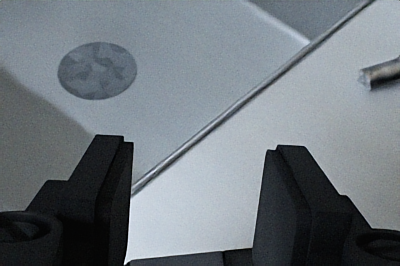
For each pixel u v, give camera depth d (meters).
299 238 0.087
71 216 0.084
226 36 0.643
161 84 0.621
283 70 0.362
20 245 0.073
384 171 0.334
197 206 0.328
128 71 0.627
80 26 0.653
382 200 0.327
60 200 0.083
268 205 0.113
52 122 0.607
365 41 0.368
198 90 0.617
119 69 0.629
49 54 0.639
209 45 0.639
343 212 0.085
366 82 0.345
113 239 0.094
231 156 0.340
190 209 0.328
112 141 0.114
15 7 0.665
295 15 0.615
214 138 0.345
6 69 0.633
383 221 0.323
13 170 0.586
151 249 0.319
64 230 0.085
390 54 0.364
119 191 0.097
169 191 0.332
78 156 0.591
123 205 0.108
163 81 0.623
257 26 0.647
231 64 0.629
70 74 0.628
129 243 0.321
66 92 0.620
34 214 0.082
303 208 0.089
